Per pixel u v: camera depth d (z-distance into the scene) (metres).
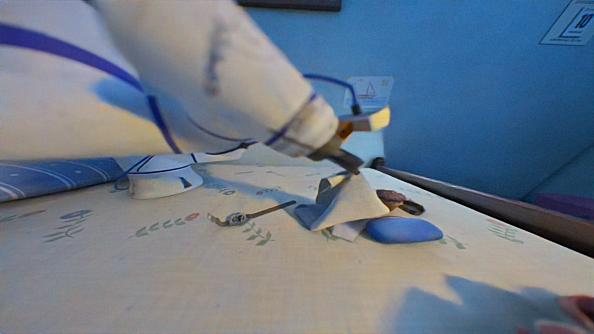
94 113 0.100
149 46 0.063
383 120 0.128
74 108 0.094
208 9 0.061
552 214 0.276
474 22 0.559
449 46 0.600
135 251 0.203
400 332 0.125
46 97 0.088
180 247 0.212
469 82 0.673
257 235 0.242
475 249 0.225
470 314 0.139
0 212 0.287
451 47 0.602
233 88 0.079
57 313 0.131
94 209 0.309
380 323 0.131
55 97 0.090
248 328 0.125
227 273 0.174
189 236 0.235
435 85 0.680
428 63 0.633
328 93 0.700
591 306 0.125
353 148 0.868
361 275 0.176
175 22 0.058
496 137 0.826
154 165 0.351
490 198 0.362
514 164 0.930
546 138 0.829
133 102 0.115
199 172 0.642
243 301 0.145
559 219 0.267
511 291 0.162
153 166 0.350
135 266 0.180
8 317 0.128
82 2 0.115
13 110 0.081
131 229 0.249
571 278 0.181
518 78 0.663
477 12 0.544
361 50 0.608
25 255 0.191
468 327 0.129
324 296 0.151
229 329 0.124
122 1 0.052
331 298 0.150
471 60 0.626
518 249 0.228
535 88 0.686
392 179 0.618
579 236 0.248
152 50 0.064
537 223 0.291
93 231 0.241
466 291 0.161
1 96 0.078
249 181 0.533
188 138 0.147
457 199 0.434
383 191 0.330
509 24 0.562
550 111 0.745
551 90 0.691
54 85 0.092
